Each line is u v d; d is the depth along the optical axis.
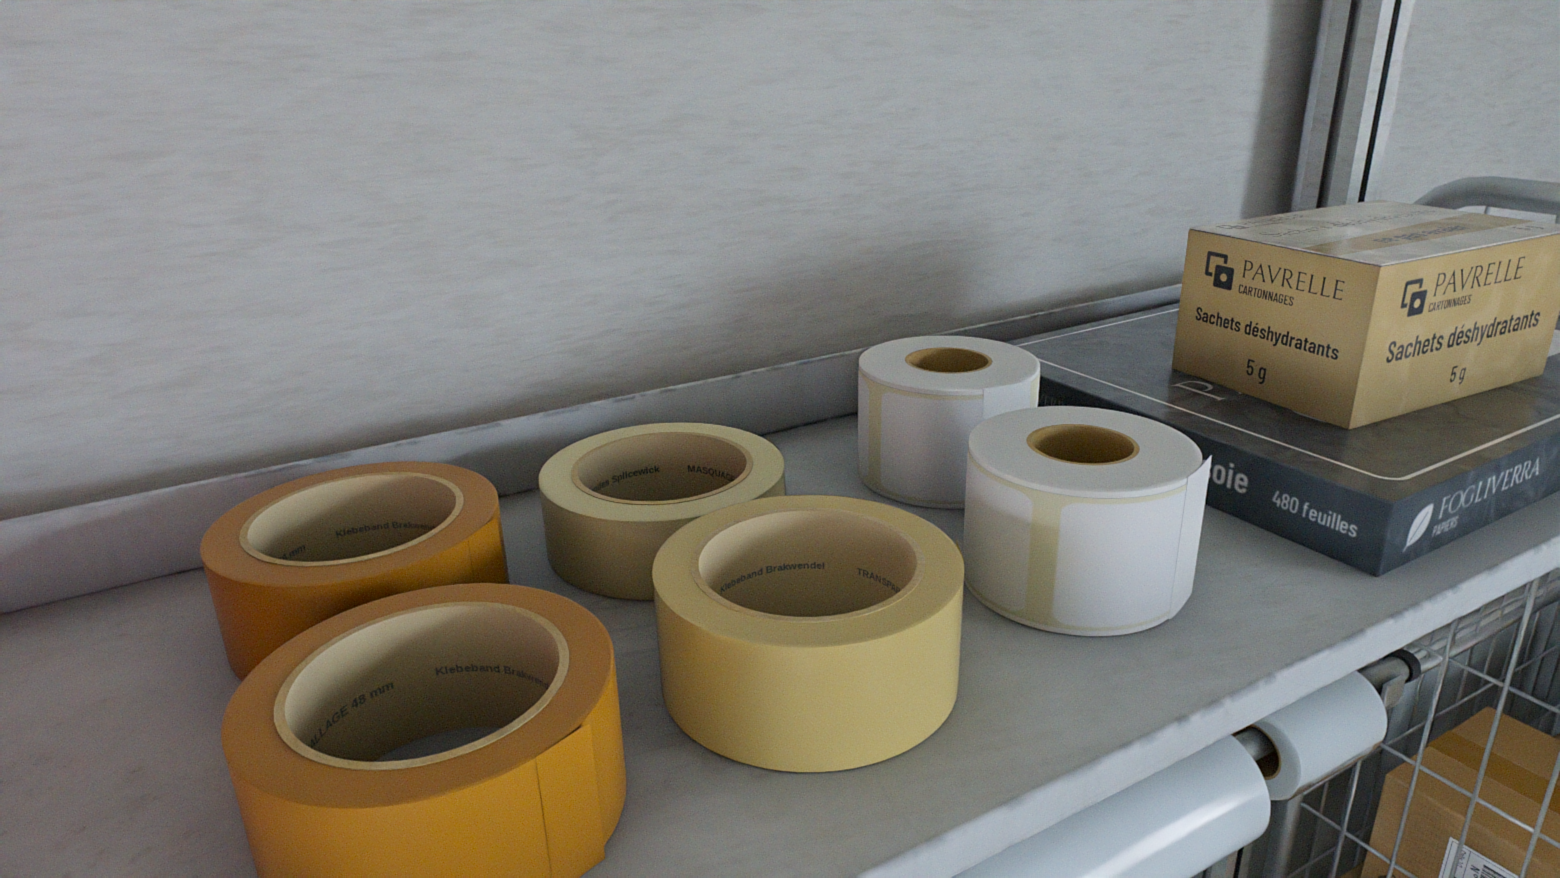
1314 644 0.386
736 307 0.640
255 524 0.397
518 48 0.527
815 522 0.395
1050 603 0.393
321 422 0.536
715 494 0.433
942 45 0.656
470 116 0.526
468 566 0.382
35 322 0.460
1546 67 1.021
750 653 0.313
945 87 0.667
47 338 0.464
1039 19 0.688
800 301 0.662
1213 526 0.477
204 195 0.478
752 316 0.648
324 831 0.252
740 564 0.391
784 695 0.315
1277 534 0.466
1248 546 0.458
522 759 0.263
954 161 0.689
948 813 0.308
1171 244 0.824
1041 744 0.336
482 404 0.577
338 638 0.317
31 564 0.427
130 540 0.443
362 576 0.354
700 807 0.313
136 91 0.452
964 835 0.303
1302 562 0.443
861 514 0.389
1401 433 0.485
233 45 0.465
